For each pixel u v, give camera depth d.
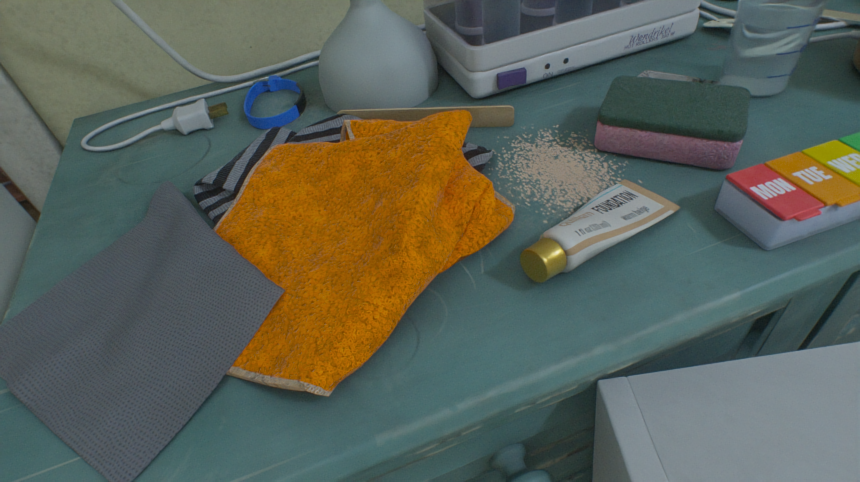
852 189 0.267
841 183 0.271
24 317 0.308
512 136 0.389
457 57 0.427
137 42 0.499
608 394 0.290
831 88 0.382
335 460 0.222
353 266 0.277
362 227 0.295
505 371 0.242
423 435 0.230
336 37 0.430
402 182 0.291
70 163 0.443
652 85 0.359
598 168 0.346
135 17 0.431
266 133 0.410
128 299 0.307
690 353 0.338
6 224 0.540
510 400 0.237
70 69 0.494
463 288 0.283
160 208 0.360
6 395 0.269
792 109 0.369
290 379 0.237
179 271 0.302
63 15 0.465
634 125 0.333
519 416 0.295
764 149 0.340
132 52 0.503
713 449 0.259
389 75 0.417
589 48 0.432
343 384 0.248
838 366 0.275
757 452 0.254
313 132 0.413
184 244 0.313
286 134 0.412
